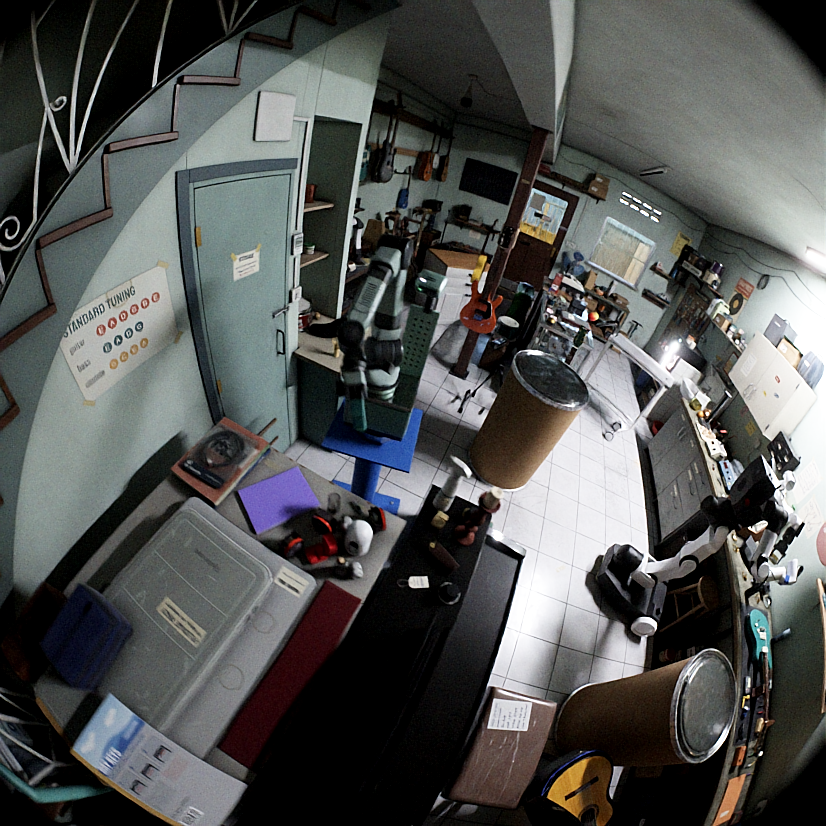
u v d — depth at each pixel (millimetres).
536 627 1679
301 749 521
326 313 2184
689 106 750
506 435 2137
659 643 1562
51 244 434
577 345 2348
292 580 816
